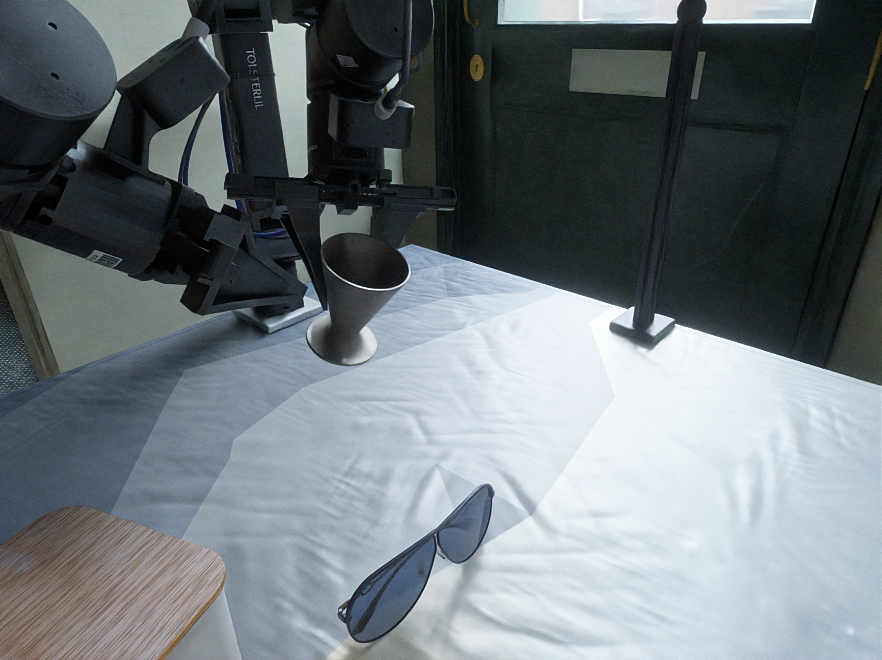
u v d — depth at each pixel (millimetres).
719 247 1332
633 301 1510
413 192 475
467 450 562
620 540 464
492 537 469
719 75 1204
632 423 594
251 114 673
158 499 511
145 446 574
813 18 1082
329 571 442
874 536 465
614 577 434
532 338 751
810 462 540
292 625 404
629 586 427
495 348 730
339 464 547
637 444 566
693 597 419
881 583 427
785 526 474
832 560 445
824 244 1197
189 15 1195
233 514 494
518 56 1456
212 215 317
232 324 797
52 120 236
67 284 1228
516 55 1458
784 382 655
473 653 385
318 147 435
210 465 548
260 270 374
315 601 420
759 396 632
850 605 412
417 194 476
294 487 521
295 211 419
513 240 1671
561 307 828
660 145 662
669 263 1416
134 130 326
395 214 442
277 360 712
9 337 2389
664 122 651
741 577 433
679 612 408
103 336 1307
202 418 612
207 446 573
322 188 436
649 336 731
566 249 1576
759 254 1281
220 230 320
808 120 1139
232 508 500
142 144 320
